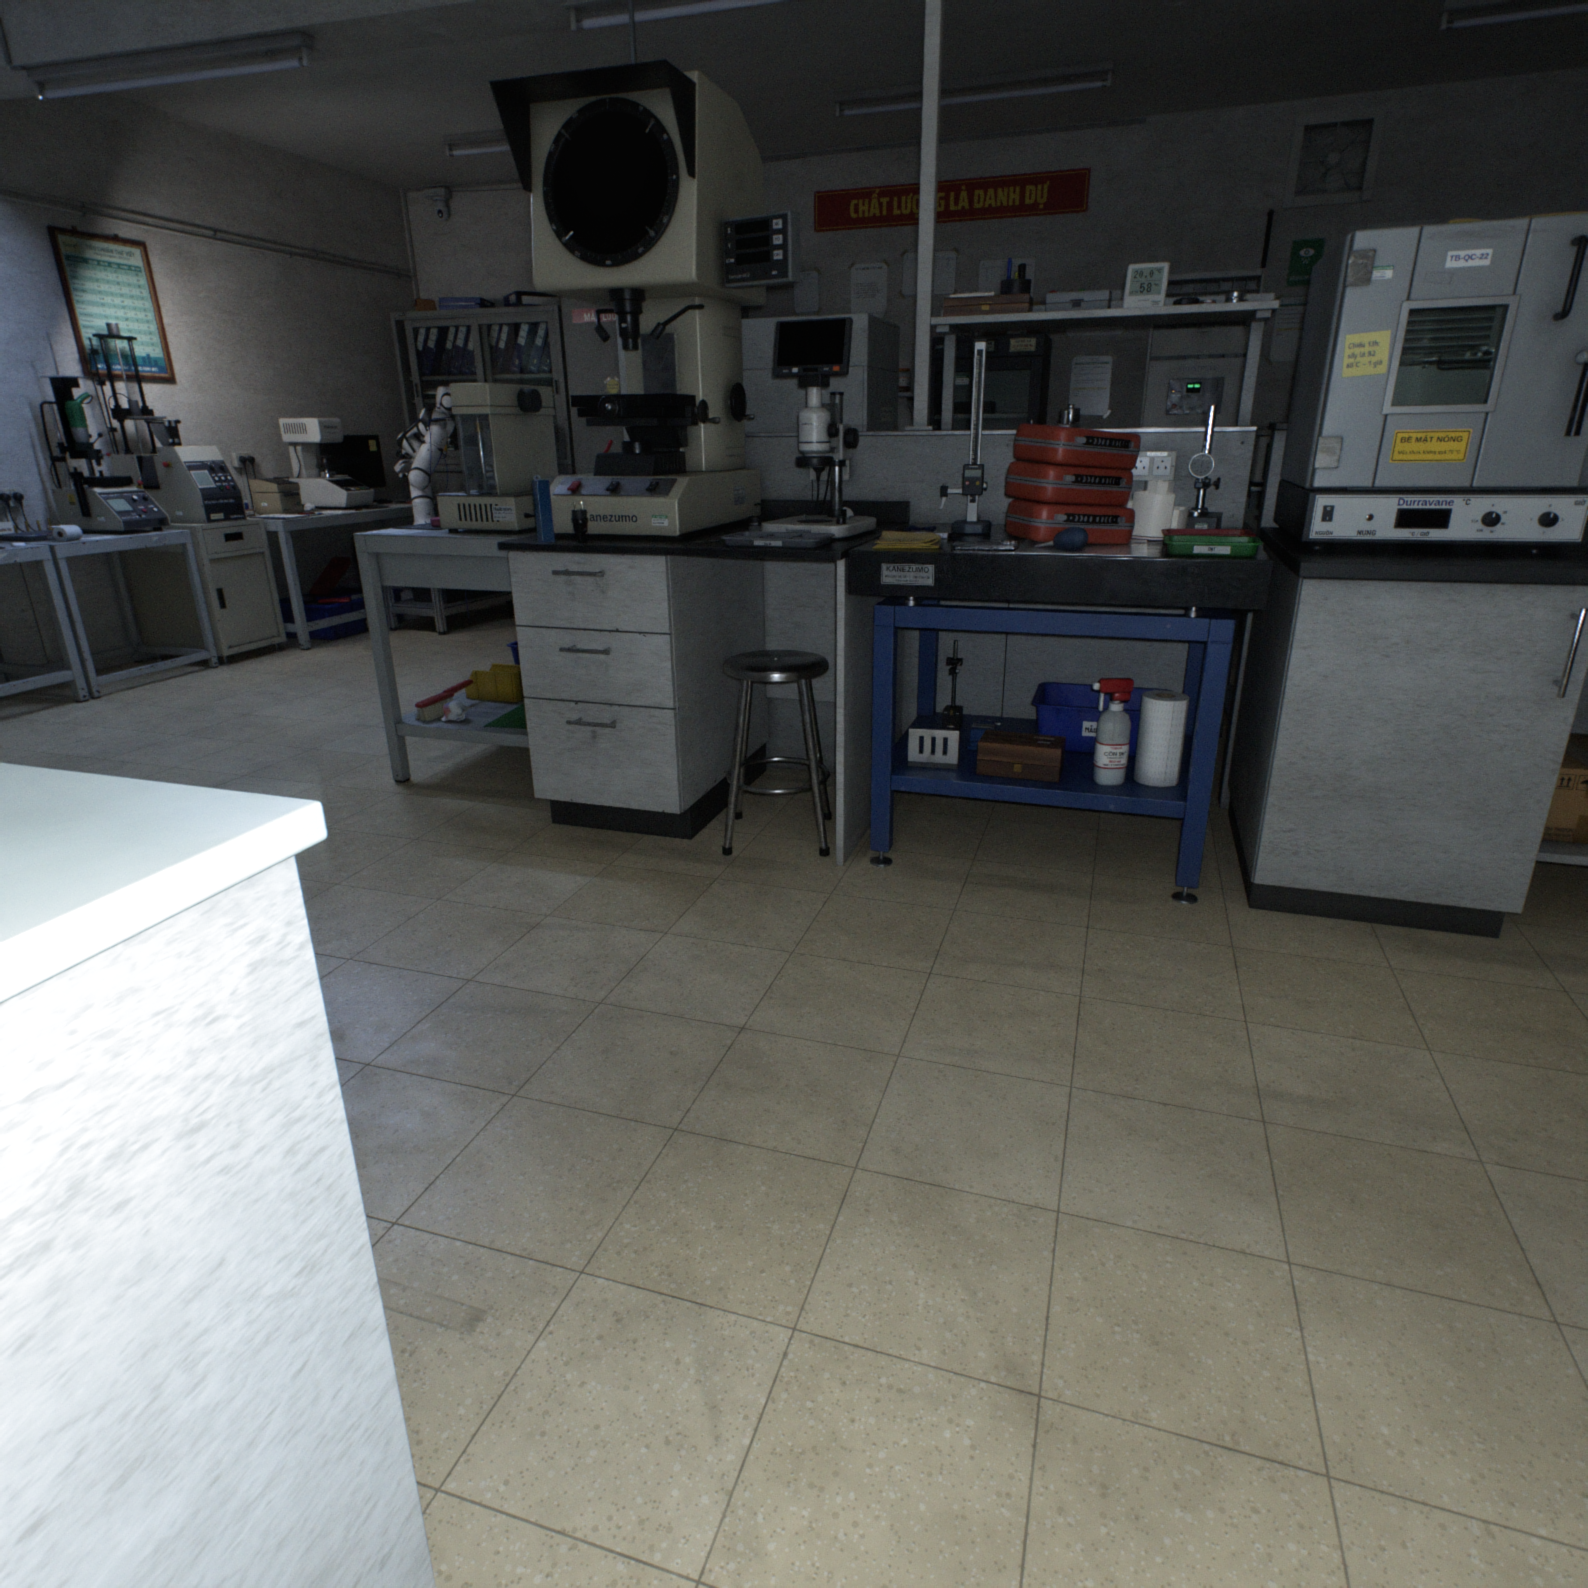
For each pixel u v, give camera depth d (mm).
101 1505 405
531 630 2588
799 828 2804
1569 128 4589
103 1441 403
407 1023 1902
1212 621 2122
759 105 4787
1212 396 5062
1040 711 2606
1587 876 2462
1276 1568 990
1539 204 4703
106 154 4612
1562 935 2184
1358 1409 1146
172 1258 424
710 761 2801
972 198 5392
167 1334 426
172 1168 419
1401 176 4820
